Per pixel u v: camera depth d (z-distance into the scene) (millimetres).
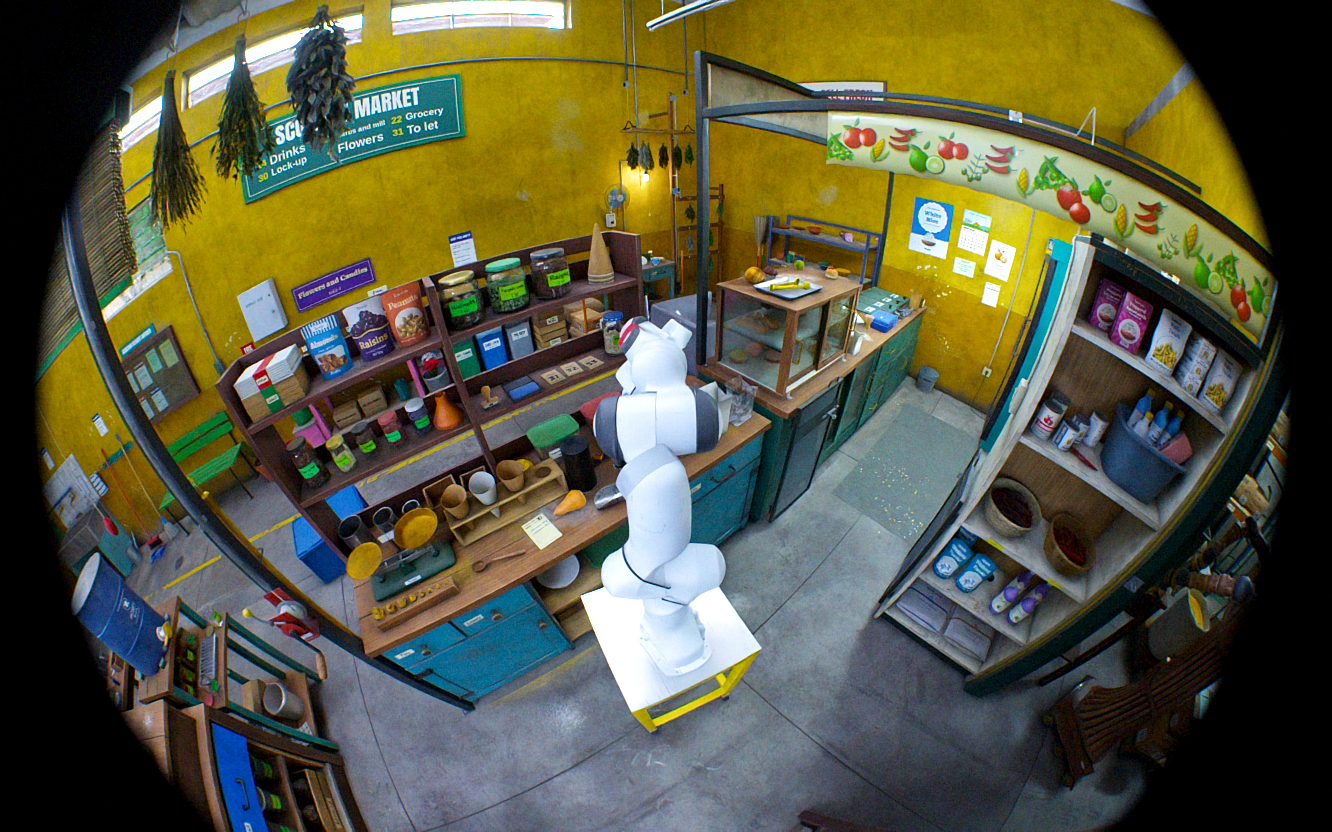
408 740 970
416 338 908
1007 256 2178
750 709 1237
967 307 2695
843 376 1865
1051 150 417
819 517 2128
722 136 4018
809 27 2388
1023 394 853
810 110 903
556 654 1387
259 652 1023
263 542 1716
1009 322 2386
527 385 1234
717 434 590
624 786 956
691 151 3184
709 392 1498
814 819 665
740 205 4356
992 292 2430
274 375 618
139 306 873
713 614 923
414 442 1007
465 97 2340
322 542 1554
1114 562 530
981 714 910
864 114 775
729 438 1524
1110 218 360
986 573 1015
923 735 941
